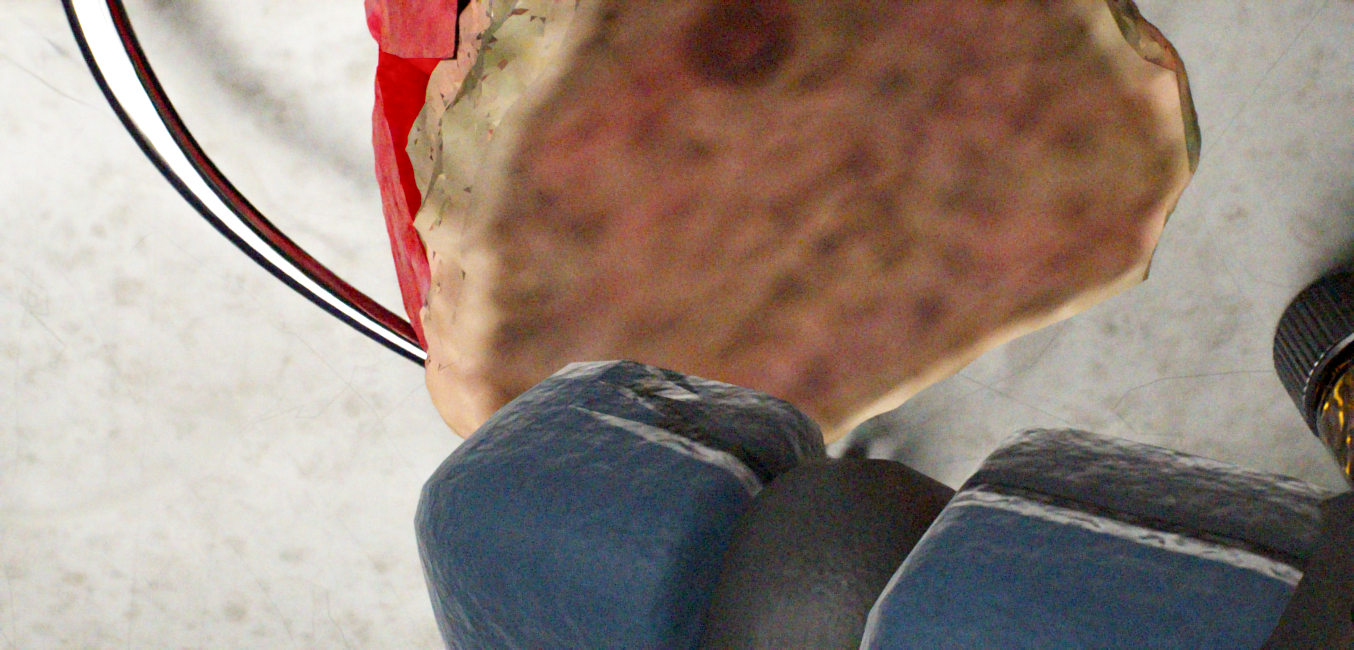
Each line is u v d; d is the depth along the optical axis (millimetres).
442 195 150
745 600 79
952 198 163
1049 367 218
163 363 205
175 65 187
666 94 148
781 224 160
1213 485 76
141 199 194
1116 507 75
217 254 199
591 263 157
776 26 146
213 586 221
